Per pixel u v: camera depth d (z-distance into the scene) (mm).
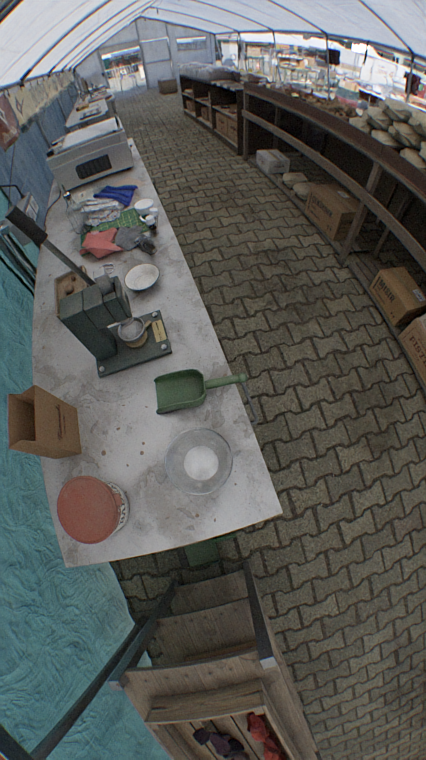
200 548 1312
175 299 810
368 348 1640
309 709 849
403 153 896
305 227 2057
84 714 410
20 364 1092
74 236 978
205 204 2228
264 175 2406
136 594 1232
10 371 1003
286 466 1441
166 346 732
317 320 1730
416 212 1806
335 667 971
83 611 821
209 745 324
